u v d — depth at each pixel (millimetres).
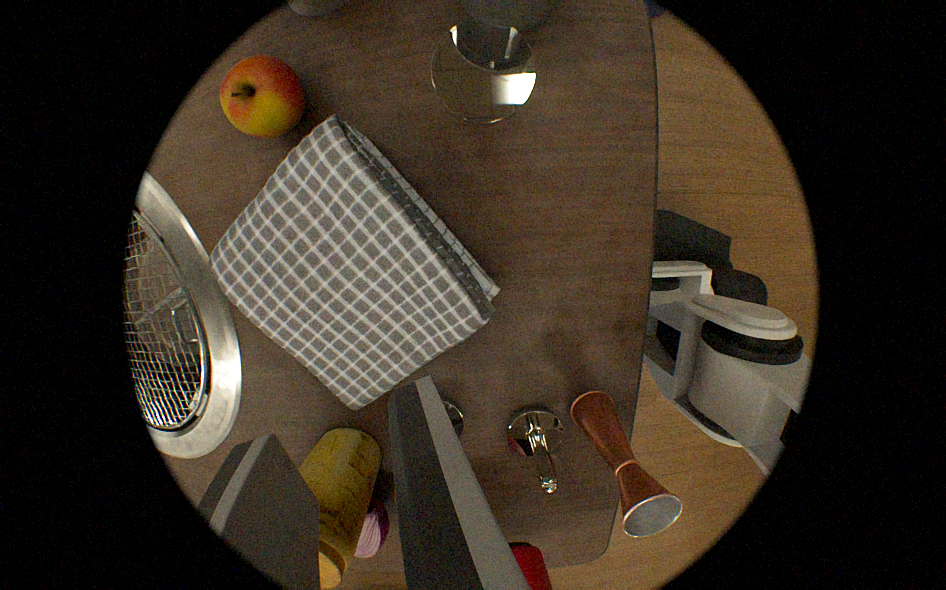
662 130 867
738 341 355
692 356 468
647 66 216
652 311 535
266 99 180
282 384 297
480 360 287
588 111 227
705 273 650
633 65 216
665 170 901
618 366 289
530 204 248
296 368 291
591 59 216
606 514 347
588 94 224
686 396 486
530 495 336
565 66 218
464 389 296
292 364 290
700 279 656
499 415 304
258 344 285
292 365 290
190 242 254
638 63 215
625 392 297
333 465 256
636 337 280
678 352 468
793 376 286
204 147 233
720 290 654
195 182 241
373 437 313
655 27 776
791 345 328
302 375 293
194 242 254
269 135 203
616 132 231
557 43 213
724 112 841
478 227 253
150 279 383
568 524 351
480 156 238
